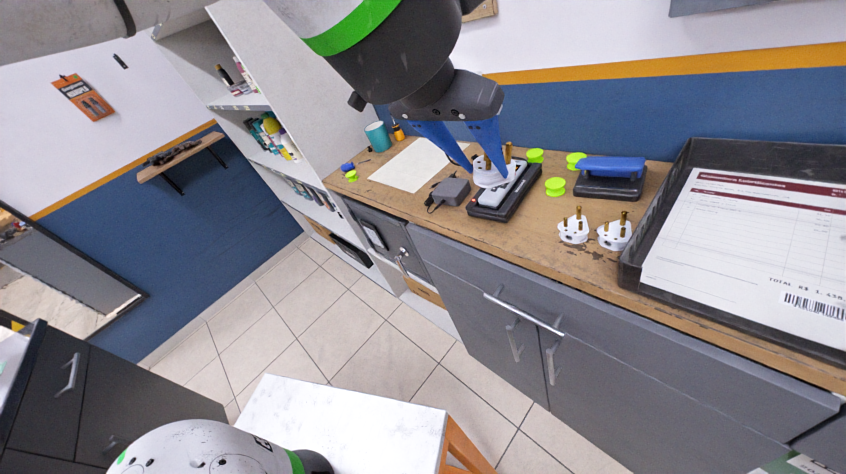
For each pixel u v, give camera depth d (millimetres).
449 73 245
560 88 645
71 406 811
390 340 1537
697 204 498
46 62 1385
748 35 422
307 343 1704
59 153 1488
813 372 317
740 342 353
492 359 1063
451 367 1332
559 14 558
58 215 1544
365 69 199
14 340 895
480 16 644
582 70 594
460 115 259
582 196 600
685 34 464
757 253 410
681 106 526
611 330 478
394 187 887
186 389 1307
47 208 1512
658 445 632
